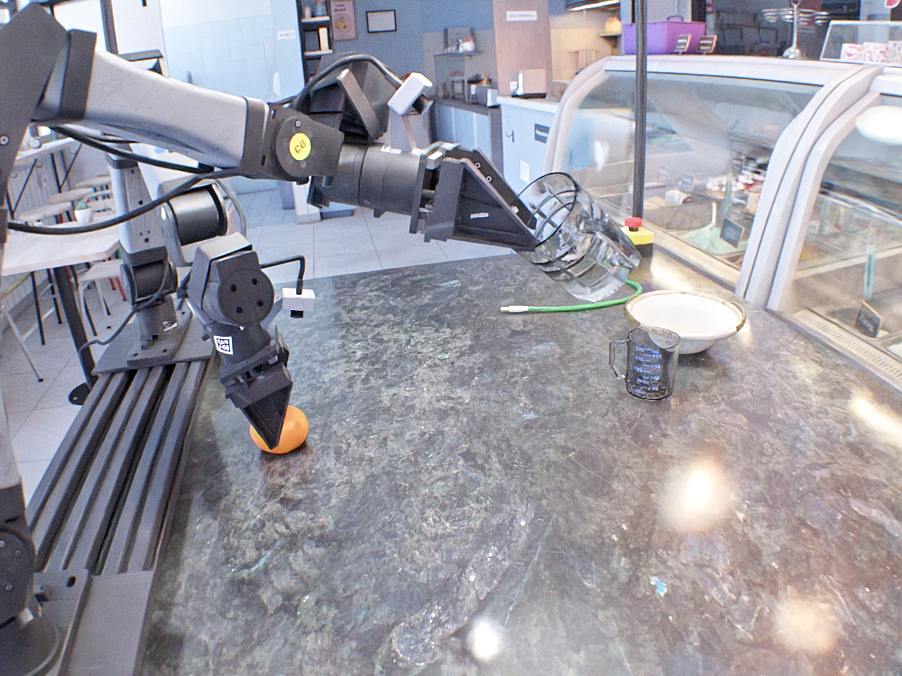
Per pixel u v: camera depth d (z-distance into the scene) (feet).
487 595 1.692
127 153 1.405
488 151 15.736
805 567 1.642
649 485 2.082
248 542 1.937
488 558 1.828
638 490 2.063
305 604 1.690
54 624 1.345
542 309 3.535
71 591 1.484
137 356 2.878
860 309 3.960
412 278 4.217
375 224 16.996
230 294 1.902
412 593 1.716
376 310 3.723
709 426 2.376
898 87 3.364
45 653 1.243
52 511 1.880
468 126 17.459
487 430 2.474
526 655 1.492
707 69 5.484
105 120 1.170
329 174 1.672
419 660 1.499
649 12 17.760
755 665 1.367
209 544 1.929
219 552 1.894
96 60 1.106
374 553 1.875
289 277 13.232
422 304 3.766
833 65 4.033
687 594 1.620
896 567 1.567
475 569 1.789
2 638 1.141
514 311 3.543
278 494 2.165
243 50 20.916
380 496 2.132
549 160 8.045
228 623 1.623
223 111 1.379
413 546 1.895
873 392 2.479
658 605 1.598
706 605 1.574
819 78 4.078
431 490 2.148
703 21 14.185
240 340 2.172
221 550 1.903
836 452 2.127
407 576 1.779
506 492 2.112
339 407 2.706
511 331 3.330
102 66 1.120
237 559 1.864
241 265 1.916
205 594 1.725
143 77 1.199
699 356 2.927
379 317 3.620
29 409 8.421
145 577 1.589
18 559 1.144
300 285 2.232
